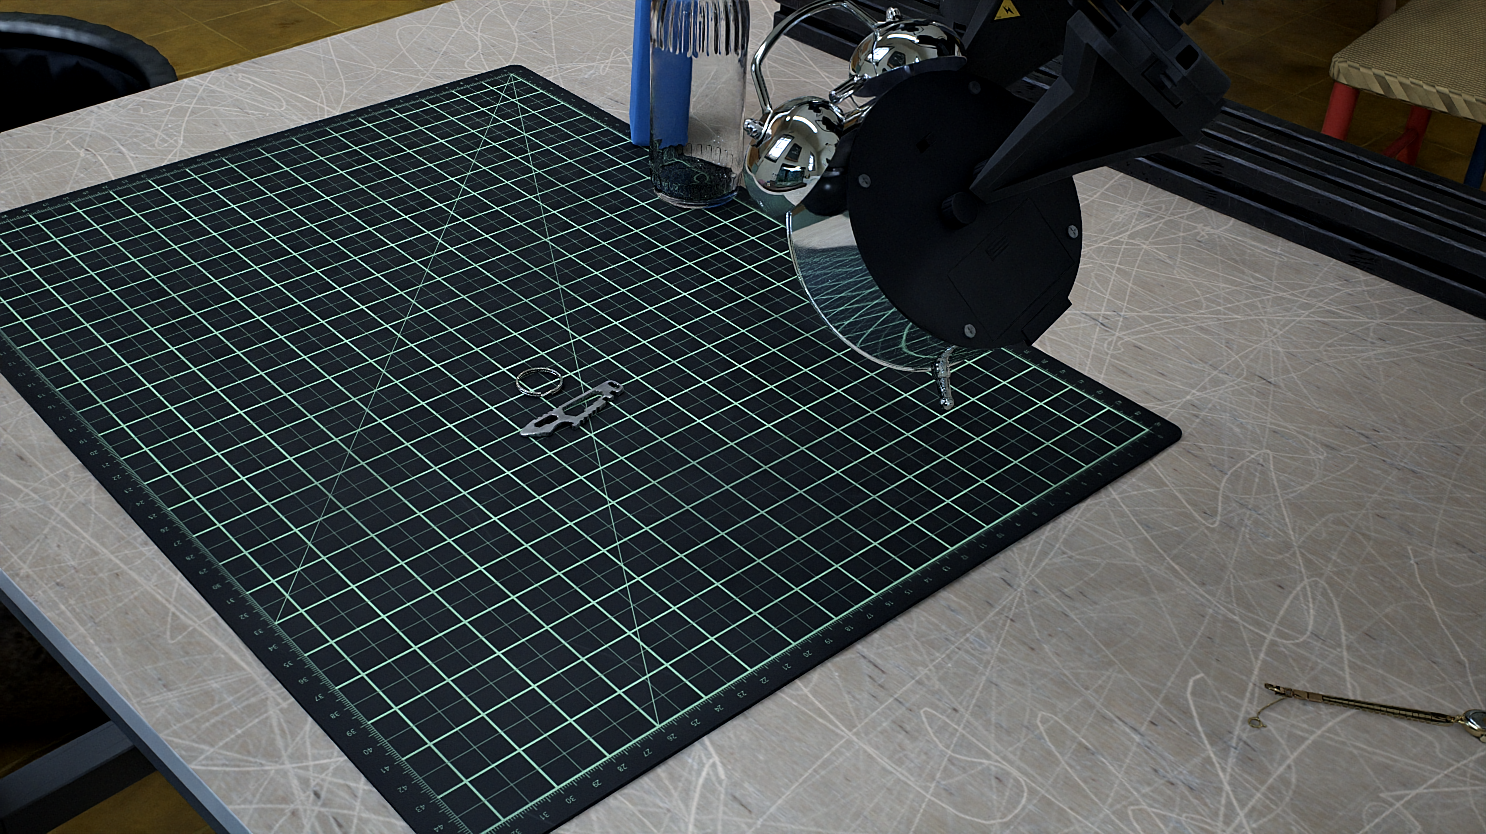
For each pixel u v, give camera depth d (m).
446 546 0.741
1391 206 0.985
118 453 0.788
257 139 1.074
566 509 0.766
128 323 0.884
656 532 0.755
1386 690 0.690
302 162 1.050
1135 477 0.808
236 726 0.648
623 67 1.201
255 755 0.636
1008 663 0.695
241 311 0.899
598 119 1.120
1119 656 0.701
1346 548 0.768
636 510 0.767
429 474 0.784
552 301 0.920
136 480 0.771
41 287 0.911
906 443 0.820
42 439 0.799
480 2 1.296
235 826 0.617
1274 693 0.686
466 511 0.762
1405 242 0.962
